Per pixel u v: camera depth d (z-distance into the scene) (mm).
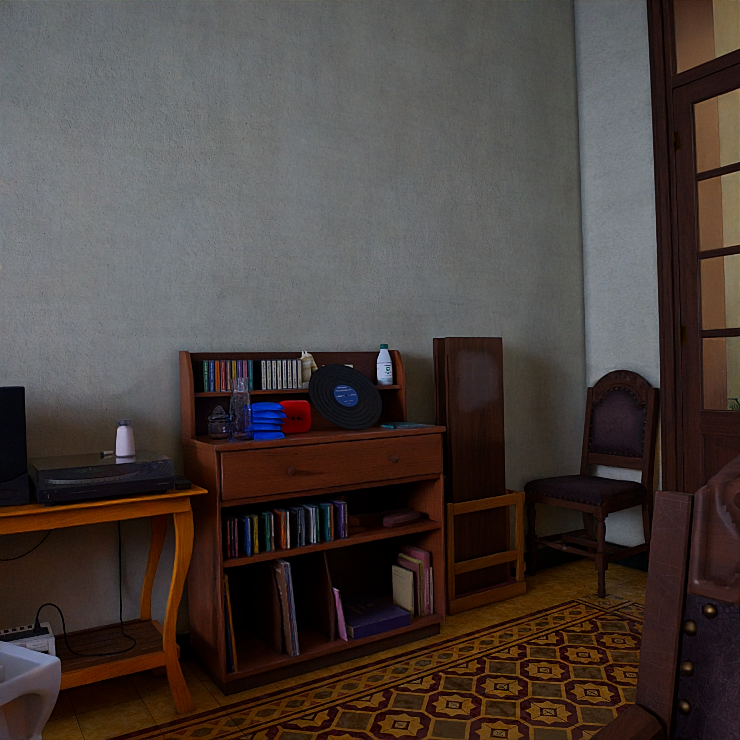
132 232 2219
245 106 2441
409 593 2457
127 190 2211
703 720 486
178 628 2293
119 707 1962
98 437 2157
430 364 2901
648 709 527
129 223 2214
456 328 2982
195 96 2338
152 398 2253
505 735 1768
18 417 1727
